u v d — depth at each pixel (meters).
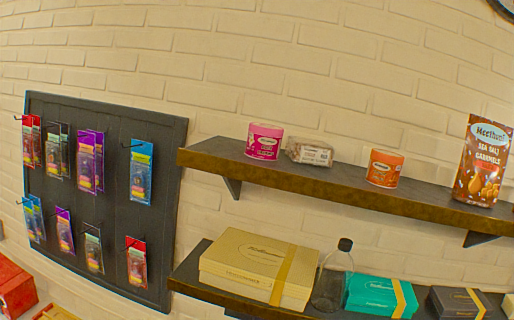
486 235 0.660
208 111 0.859
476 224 0.534
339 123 0.796
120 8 0.851
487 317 0.622
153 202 0.915
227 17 0.796
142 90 0.881
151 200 0.915
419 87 0.739
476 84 0.701
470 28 0.675
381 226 0.827
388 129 0.773
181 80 0.857
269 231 0.884
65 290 1.123
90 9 0.871
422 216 0.555
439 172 0.766
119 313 1.070
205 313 0.988
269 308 0.652
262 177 0.599
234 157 0.647
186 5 0.812
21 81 0.982
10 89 0.998
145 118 0.860
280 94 0.813
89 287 1.088
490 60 0.682
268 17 0.782
